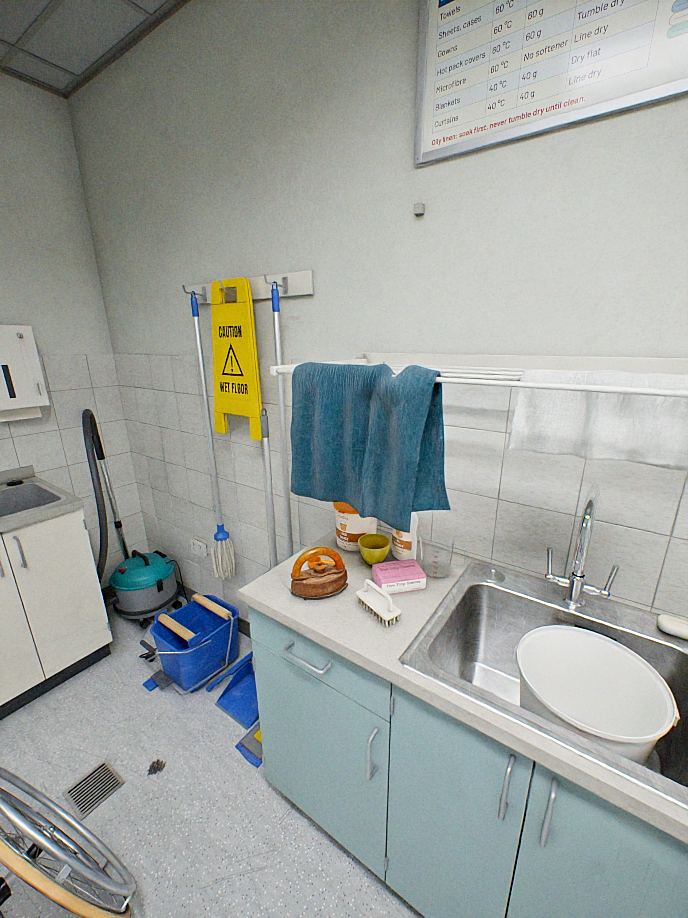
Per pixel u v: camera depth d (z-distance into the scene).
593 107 0.822
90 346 2.159
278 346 1.410
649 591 1.001
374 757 0.984
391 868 1.063
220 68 1.348
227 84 1.348
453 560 1.247
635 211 0.837
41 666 1.751
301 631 0.983
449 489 1.253
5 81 1.719
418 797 0.927
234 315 1.485
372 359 1.277
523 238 0.965
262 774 1.487
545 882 0.774
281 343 1.503
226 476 1.925
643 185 0.820
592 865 0.704
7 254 1.819
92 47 1.588
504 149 0.942
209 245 1.592
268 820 1.345
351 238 1.228
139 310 1.995
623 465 0.965
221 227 1.530
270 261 1.434
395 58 1.028
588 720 0.980
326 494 0.950
